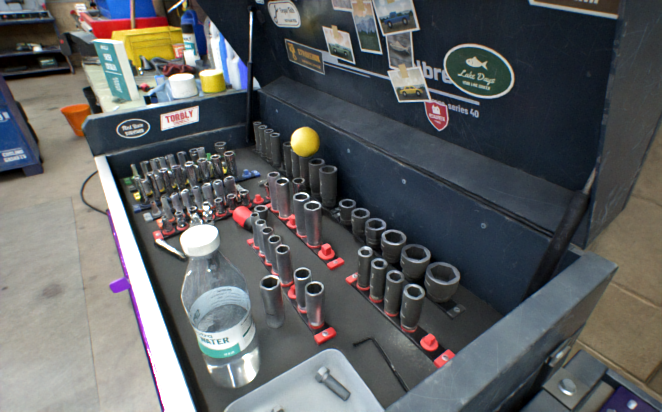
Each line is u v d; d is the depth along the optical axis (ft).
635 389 1.256
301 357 1.487
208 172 2.588
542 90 1.311
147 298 1.482
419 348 1.504
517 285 1.540
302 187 2.340
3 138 9.053
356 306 1.713
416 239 2.010
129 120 2.720
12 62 20.182
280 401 1.320
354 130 2.261
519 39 1.265
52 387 4.687
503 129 1.567
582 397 1.220
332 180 2.291
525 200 1.503
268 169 2.946
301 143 2.343
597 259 1.244
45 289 6.176
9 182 9.472
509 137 1.566
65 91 17.155
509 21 1.255
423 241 1.965
